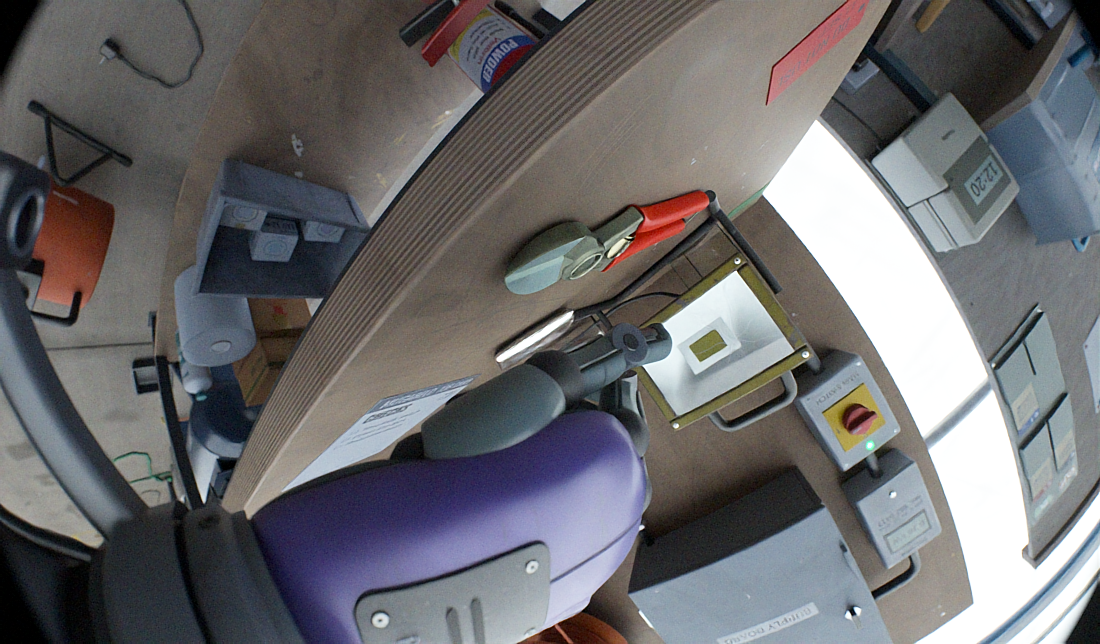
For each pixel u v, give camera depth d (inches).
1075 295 8.41
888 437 15.18
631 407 3.92
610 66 3.36
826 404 16.95
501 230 4.81
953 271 14.38
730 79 4.54
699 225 14.98
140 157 15.63
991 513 19.35
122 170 14.79
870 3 4.01
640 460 3.26
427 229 4.42
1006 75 9.73
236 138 18.15
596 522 2.66
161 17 9.59
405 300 4.80
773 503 18.60
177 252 20.64
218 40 14.46
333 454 9.92
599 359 4.10
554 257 6.03
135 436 36.47
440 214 4.32
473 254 4.92
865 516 15.75
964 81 12.13
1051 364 9.82
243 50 13.67
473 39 18.77
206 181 18.66
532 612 2.24
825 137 29.31
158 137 15.97
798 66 5.23
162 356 26.48
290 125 20.72
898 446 17.10
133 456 38.84
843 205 29.08
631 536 3.13
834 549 14.39
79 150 10.09
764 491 20.46
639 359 4.39
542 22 24.79
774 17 3.45
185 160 19.51
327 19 15.93
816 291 19.81
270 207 19.80
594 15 3.41
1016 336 11.75
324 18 15.73
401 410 10.53
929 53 13.19
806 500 16.51
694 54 3.53
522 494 2.36
